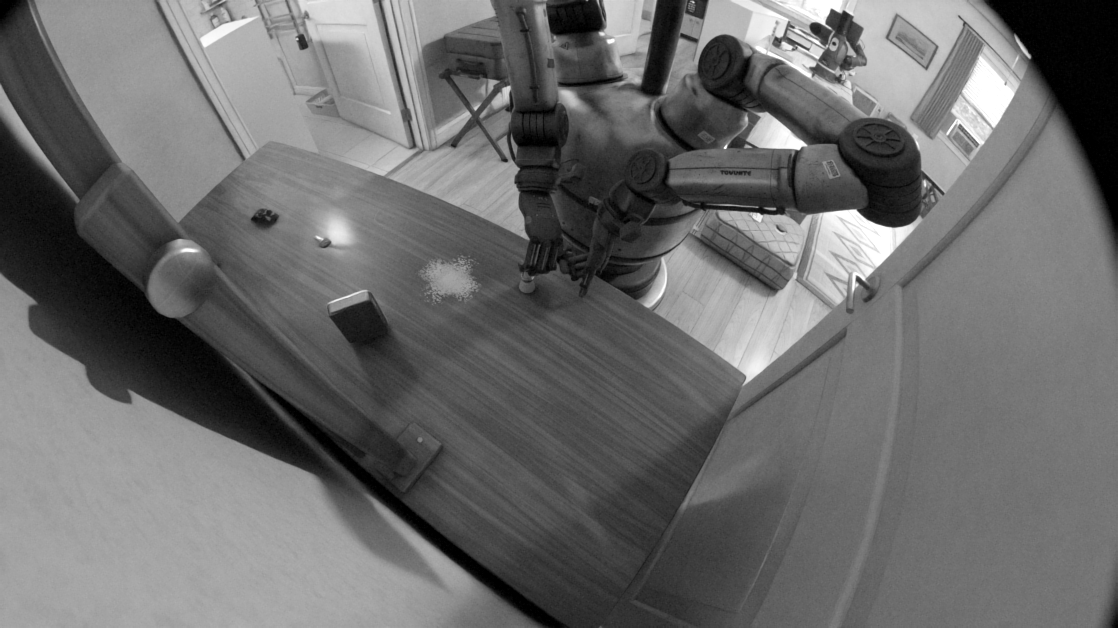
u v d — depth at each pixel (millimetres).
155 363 221
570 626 481
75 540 57
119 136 635
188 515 119
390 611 198
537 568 506
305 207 737
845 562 343
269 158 828
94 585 53
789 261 1434
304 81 2297
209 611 86
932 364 306
